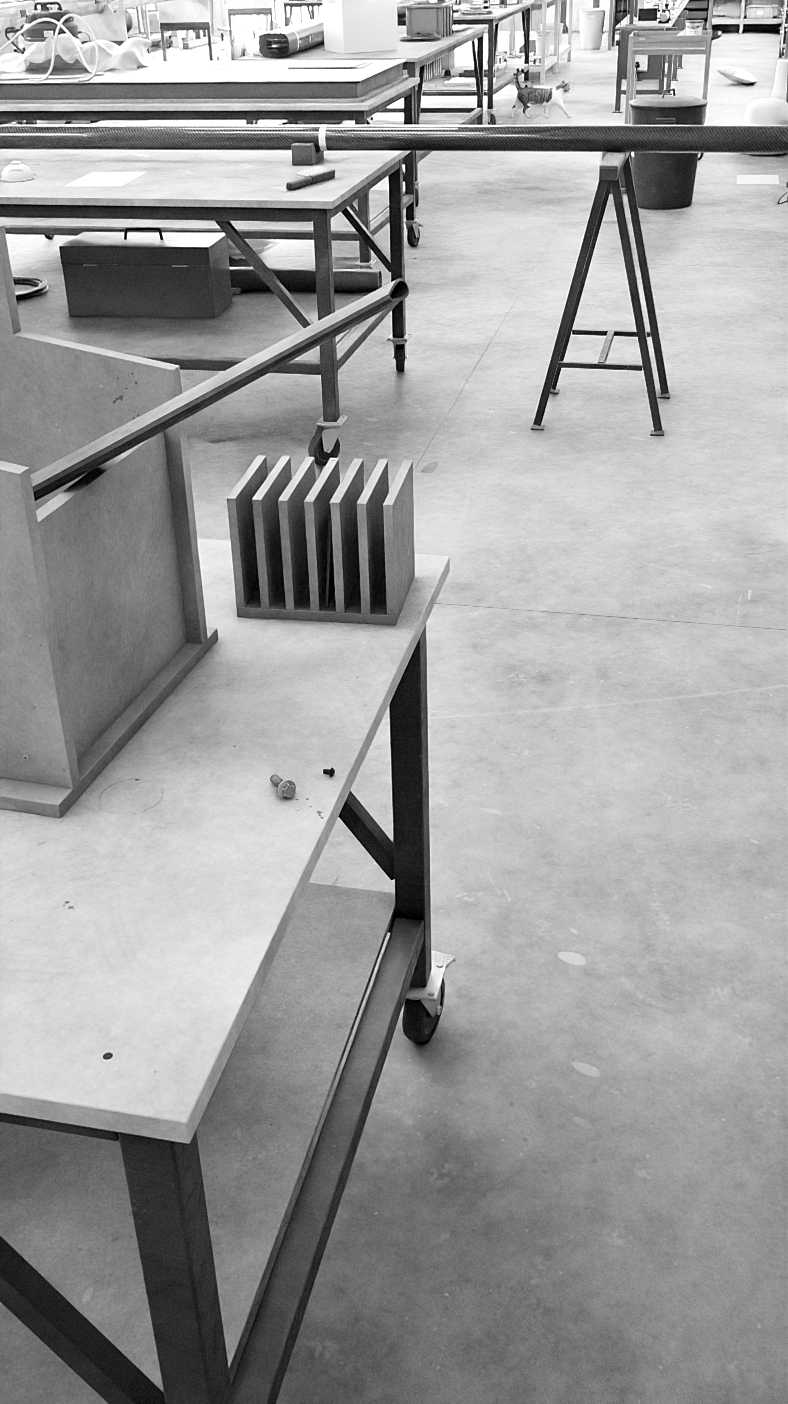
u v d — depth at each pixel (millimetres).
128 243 5317
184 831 1418
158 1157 1151
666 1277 2002
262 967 1243
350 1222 2102
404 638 1779
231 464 5021
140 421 1405
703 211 8870
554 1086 2333
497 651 3702
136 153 5529
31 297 5735
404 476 1812
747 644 3697
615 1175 2166
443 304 6966
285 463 1868
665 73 14250
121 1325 1598
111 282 5349
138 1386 1371
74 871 1363
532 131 4945
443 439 5193
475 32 10599
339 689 1667
